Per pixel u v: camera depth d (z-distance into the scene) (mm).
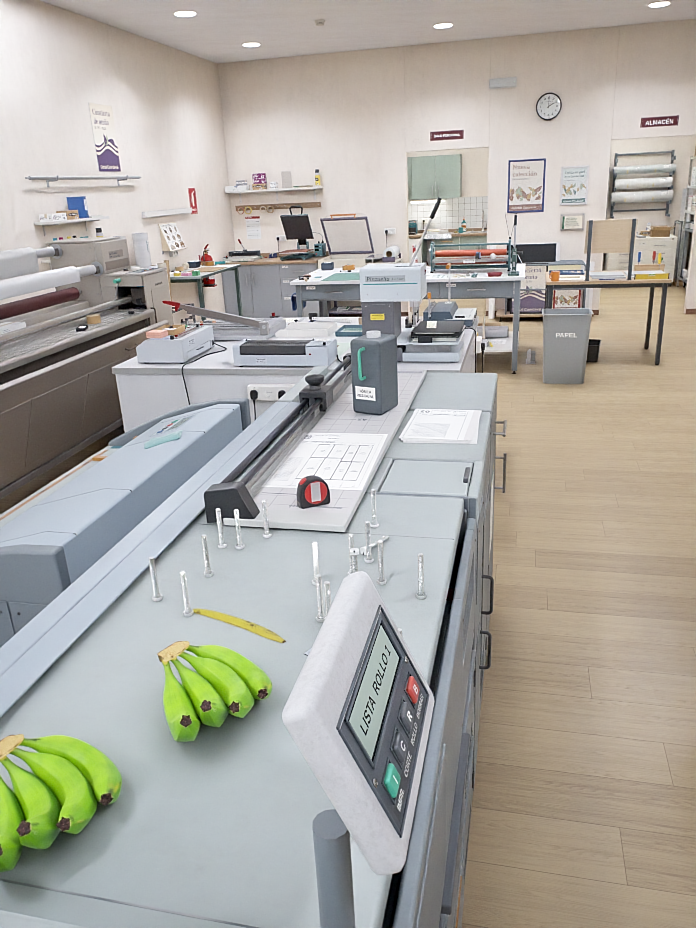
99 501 1989
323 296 7168
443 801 1092
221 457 2026
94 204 7046
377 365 2252
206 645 1125
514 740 2465
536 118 9045
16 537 1866
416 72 9163
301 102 9589
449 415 2326
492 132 9209
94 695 1120
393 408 2384
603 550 3669
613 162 11845
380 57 9195
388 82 9274
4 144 5811
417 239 12372
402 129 9430
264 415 2381
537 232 9501
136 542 1556
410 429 2213
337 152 9707
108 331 4703
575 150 9072
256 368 3770
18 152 5974
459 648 1347
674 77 8575
